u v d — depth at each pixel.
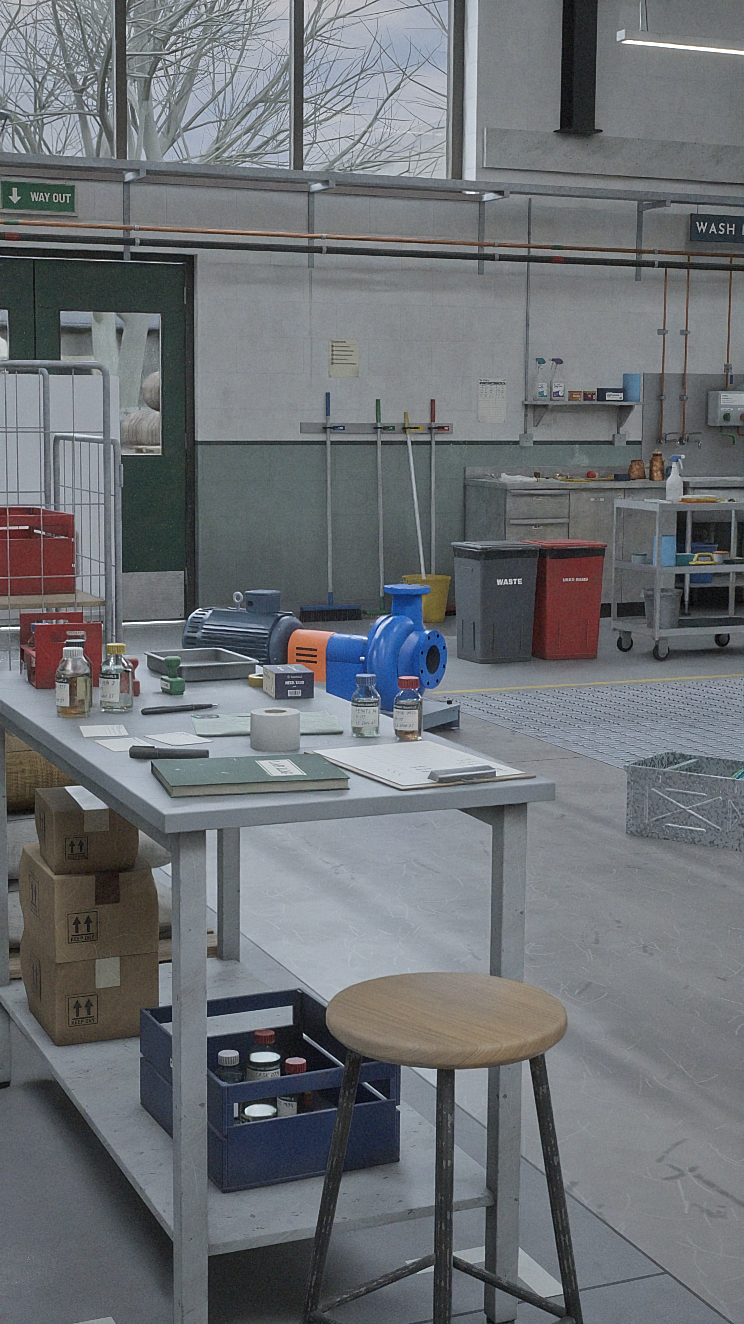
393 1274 2.648
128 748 2.991
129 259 11.412
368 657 7.849
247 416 11.843
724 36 12.858
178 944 2.598
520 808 2.780
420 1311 2.940
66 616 3.793
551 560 10.251
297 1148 2.894
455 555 10.315
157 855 4.469
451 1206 2.364
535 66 12.327
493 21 12.169
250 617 8.329
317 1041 3.239
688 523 12.526
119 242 11.150
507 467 12.587
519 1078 2.838
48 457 5.589
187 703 3.445
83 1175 3.443
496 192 12.055
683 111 12.805
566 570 10.294
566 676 9.754
